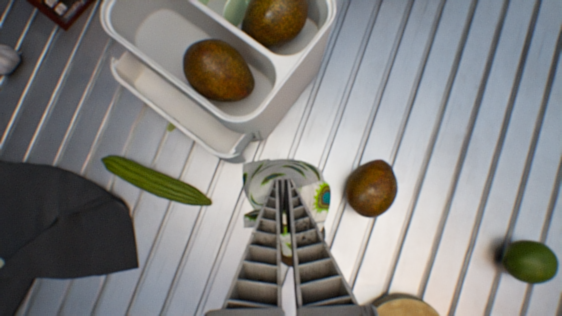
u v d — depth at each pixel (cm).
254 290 12.6
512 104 52.5
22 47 57.0
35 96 54.8
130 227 51.2
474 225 51.1
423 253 49.6
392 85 53.2
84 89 54.7
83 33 56.2
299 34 45.2
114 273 50.6
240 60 38.4
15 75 55.4
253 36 40.4
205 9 39.5
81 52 55.6
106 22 39.6
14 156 53.5
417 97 52.8
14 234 51.4
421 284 50.2
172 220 51.4
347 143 52.1
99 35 55.9
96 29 56.0
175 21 46.1
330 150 52.1
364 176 44.8
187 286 50.0
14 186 52.1
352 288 49.6
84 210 51.8
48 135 53.8
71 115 54.1
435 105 52.5
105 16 39.7
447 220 50.1
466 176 50.9
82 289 50.4
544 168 50.7
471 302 48.5
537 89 52.4
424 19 54.5
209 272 50.2
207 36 45.5
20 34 56.4
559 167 51.6
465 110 52.3
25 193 51.9
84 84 54.8
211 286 50.0
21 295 49.5
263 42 40.7
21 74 55.4
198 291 49.9
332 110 52.9
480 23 54.1
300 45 45.0
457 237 49.7
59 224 48.7
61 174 51.3
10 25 56.7
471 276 48.9
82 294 50.3
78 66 55.3
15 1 58.0
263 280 13.7
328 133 52.4
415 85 54.3
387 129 52.2
